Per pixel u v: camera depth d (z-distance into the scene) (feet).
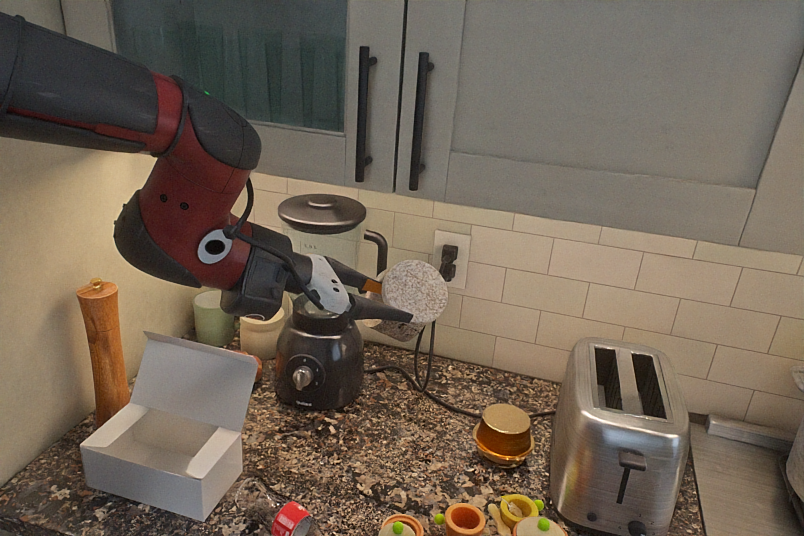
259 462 3.515
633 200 2.667
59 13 3.118
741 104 2.448
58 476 3.372
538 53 2.579
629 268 3.891
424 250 4.248
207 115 1.939
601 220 2.737
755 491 3.620
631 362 3.440
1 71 1.545
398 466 3.542
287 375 3.815
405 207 4.167
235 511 3.211
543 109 2.655
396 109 2.810
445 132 2.785
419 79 2.586
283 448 3.620
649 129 2.569
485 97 2.704
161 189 2.101
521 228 3.991
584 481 3.095
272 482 3.391
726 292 3.783
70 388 3.634
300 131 2.989
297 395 3.856
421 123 2.661
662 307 3.927
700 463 3.785
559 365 4.286
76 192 3.402
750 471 3.758
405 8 2.657
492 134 2.755
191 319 4.679
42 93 1.611
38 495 3.259
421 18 2.633
